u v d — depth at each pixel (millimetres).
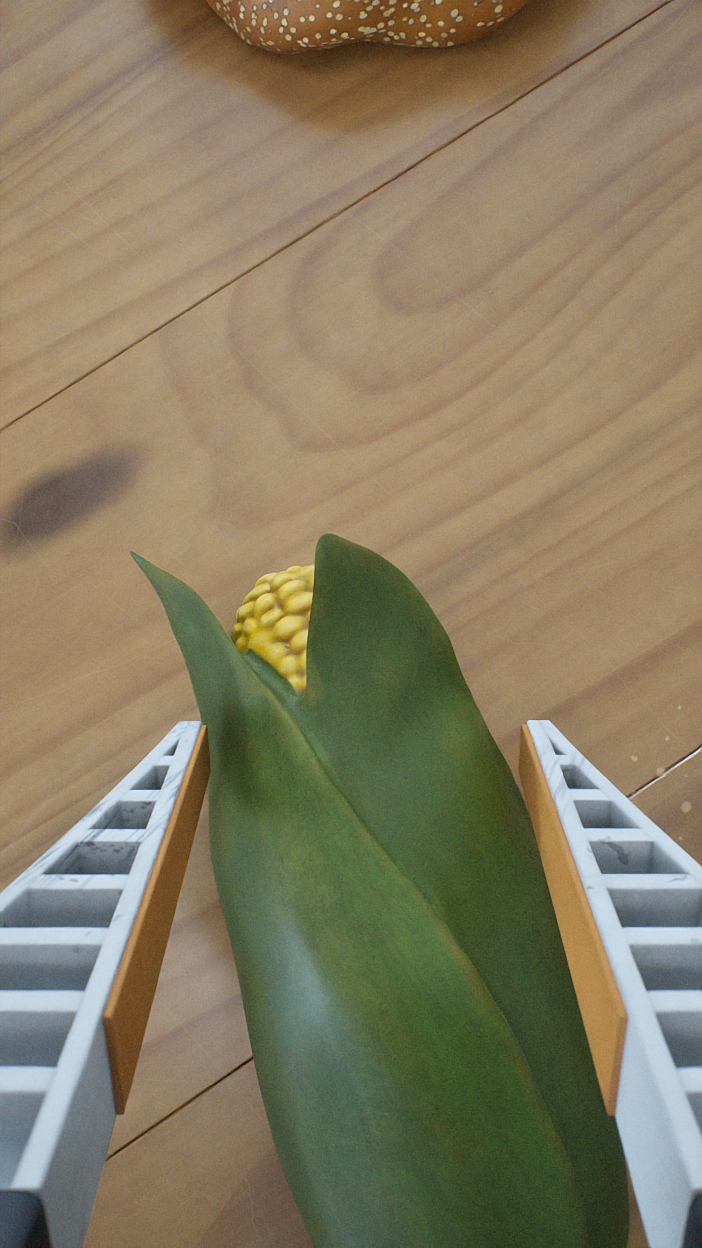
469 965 146
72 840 137
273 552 218
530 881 163
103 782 211
